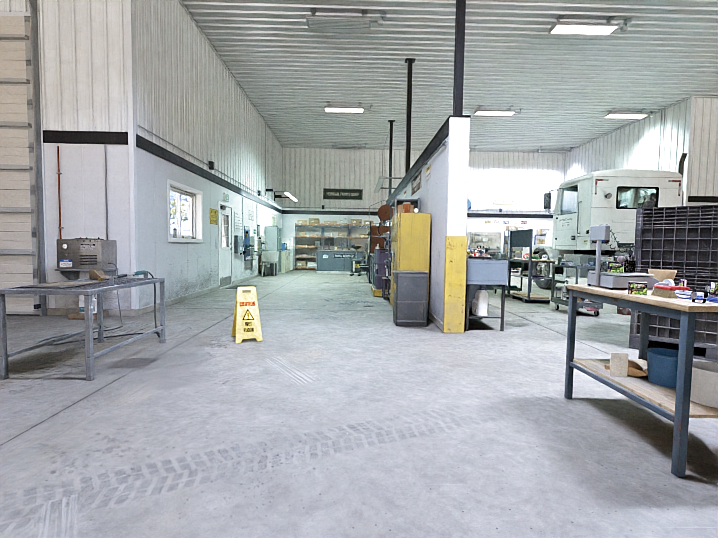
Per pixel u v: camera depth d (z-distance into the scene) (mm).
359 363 3538
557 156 17430
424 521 1507
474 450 2043
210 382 2993
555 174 17474
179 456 1943
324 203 17348
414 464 1902
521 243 7963
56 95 5524
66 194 5605
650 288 2423
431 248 5860
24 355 3632
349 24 7332
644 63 9065
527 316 6149
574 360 2730
